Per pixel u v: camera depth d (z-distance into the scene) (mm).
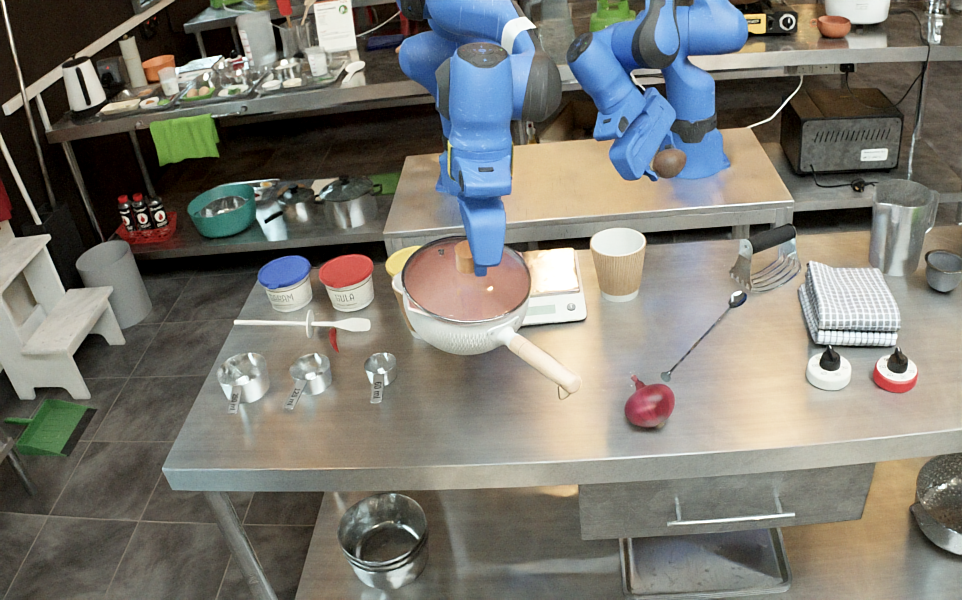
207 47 4840
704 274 1545
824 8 3000
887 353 1275
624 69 1551
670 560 1677
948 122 3833
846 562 1607
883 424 1143
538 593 1671
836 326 1275
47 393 2830
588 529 1272
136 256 3275
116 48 3765
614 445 1196
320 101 2822
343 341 1510
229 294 3268
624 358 1365
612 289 1486
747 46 2672
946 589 1493
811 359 1259
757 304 1441
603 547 1752
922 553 1583
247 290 3277
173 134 2845
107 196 3662
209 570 2062
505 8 1235
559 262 1583
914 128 3257
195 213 3311
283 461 1253
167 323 3141
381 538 1805
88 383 2855
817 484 1188
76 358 3007
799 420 1181
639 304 1490
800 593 1564
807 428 1164
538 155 2054
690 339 1384
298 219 3275
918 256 1435
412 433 1275
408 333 1506
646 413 1173
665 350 1368
